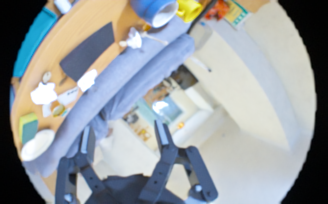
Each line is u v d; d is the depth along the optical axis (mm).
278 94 1104
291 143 1115
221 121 3689
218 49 1284
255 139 1990
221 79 1777
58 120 421
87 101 491
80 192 1976
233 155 2204
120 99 602
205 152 3140
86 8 179
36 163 494
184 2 320
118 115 617
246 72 1158
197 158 116
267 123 1401
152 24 266
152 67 591
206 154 3026
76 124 502
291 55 732
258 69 1094
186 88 3462
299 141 1032
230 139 2714
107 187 89
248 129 2180
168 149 124
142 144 3689
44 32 408
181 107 6527
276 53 910
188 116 6421
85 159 106
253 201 1046
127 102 613
